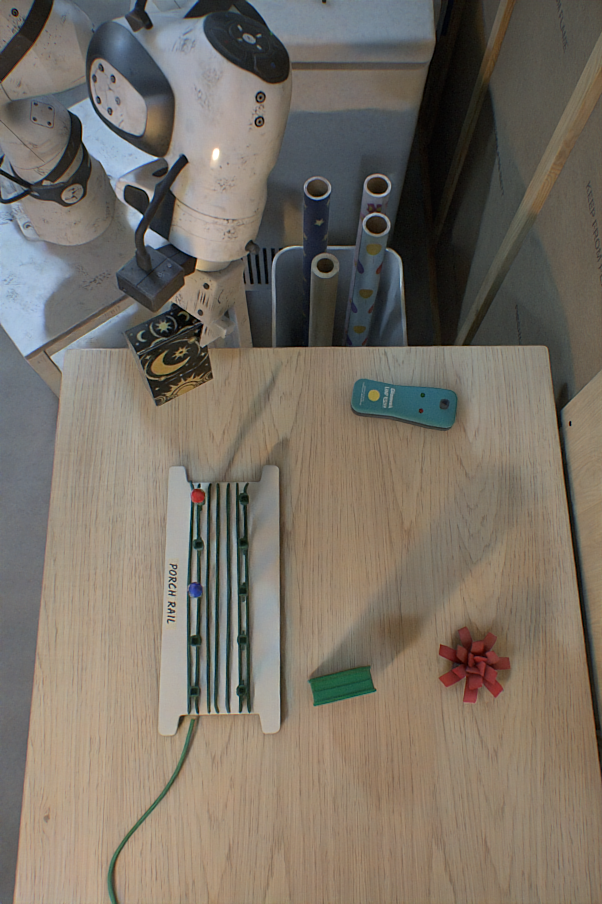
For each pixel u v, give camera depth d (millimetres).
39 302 1219
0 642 1712
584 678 875
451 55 1785
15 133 1020
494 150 1392
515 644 885
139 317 1697
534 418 975
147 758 837
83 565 901
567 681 874
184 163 586
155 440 952
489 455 957
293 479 941
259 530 909
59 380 1315
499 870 811
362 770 839
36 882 796
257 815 822
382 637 884
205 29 534
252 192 615
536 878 810
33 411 1886
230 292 716
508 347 1005
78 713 849
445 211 1841
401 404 950
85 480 933
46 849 806
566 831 825
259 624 875
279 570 895
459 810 828
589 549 904
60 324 1207
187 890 797
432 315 1978
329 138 1417
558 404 1073
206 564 892
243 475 941
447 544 920
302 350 996
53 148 1064
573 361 1014
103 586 894
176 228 635
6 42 900
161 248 645
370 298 1386
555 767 845
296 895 799
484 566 913
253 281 1923
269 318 1983
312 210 1235
